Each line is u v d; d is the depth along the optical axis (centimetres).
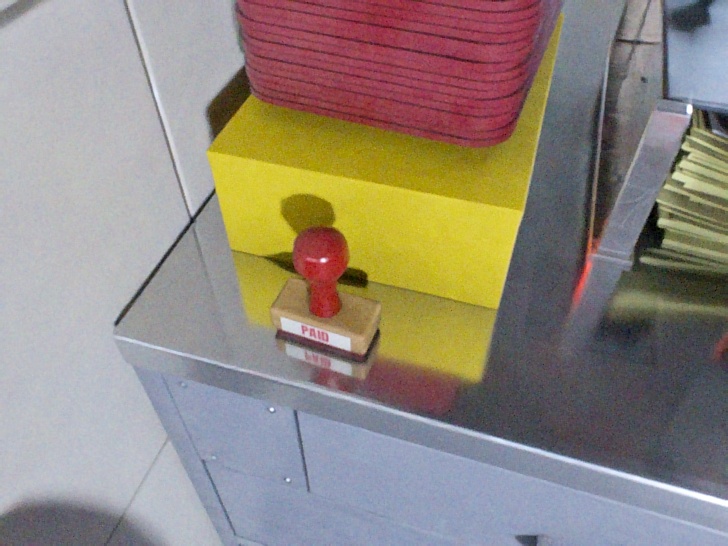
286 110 35.3
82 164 29.7
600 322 34.1
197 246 38.4
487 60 27.5
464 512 37.1
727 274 36.5
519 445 29.3
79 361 32.8
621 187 33.6
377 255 34.5
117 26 30.1
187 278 36.6
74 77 28.0
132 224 34.7
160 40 33.6
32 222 27.5
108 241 32.9
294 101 33.0
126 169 33.1
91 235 31.5
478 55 27.4
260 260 37.6
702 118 33.7
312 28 29.5
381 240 33.5
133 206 34.4
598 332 33.7
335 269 28.8
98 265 32.6
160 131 35.4
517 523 35.9
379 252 34.3
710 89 31.3
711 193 34.7
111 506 39.3
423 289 35.4
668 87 31.3
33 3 25.3
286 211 34.2
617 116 47.1
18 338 28.2
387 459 35.1
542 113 34.9
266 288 36.0
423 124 31.0
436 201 30.3
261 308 35.0
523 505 34.0
